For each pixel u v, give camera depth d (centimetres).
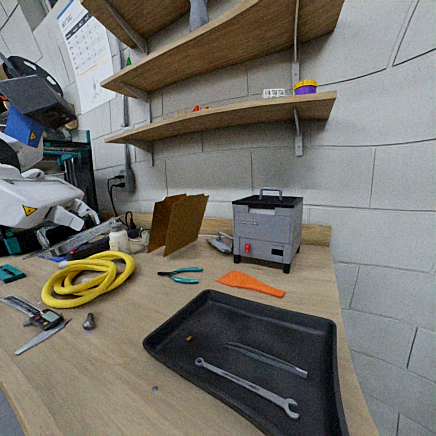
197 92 71.0
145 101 80.0
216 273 50.0
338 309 32.1
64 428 17.8
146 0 60.0
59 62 105.6
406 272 53.7
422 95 43.8
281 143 62.9
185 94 73.5
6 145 22.3
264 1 39.0
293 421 16.8
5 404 91.8
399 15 43.2
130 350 25.9
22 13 107.4
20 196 17.6
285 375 21.0
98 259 51.6
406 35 43.2
